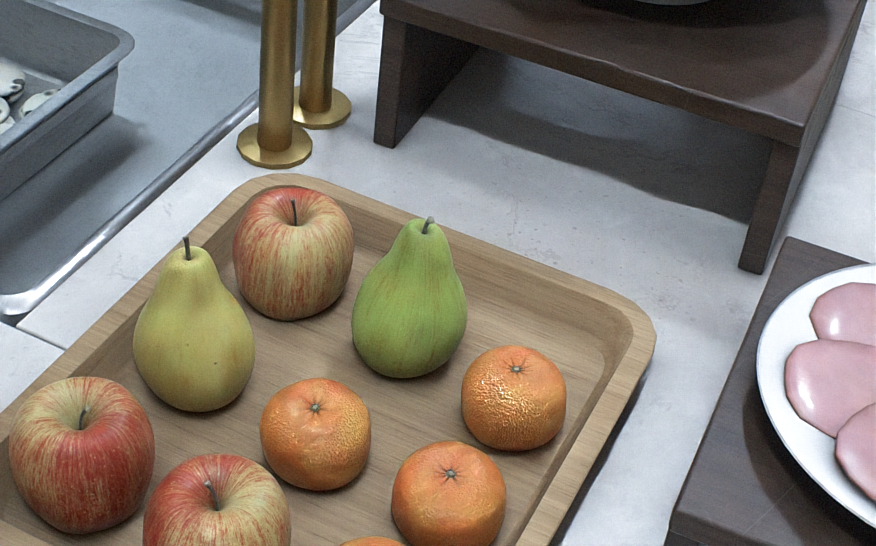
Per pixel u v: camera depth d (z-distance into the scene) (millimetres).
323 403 804
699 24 1003
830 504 753
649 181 1080
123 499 758
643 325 909
